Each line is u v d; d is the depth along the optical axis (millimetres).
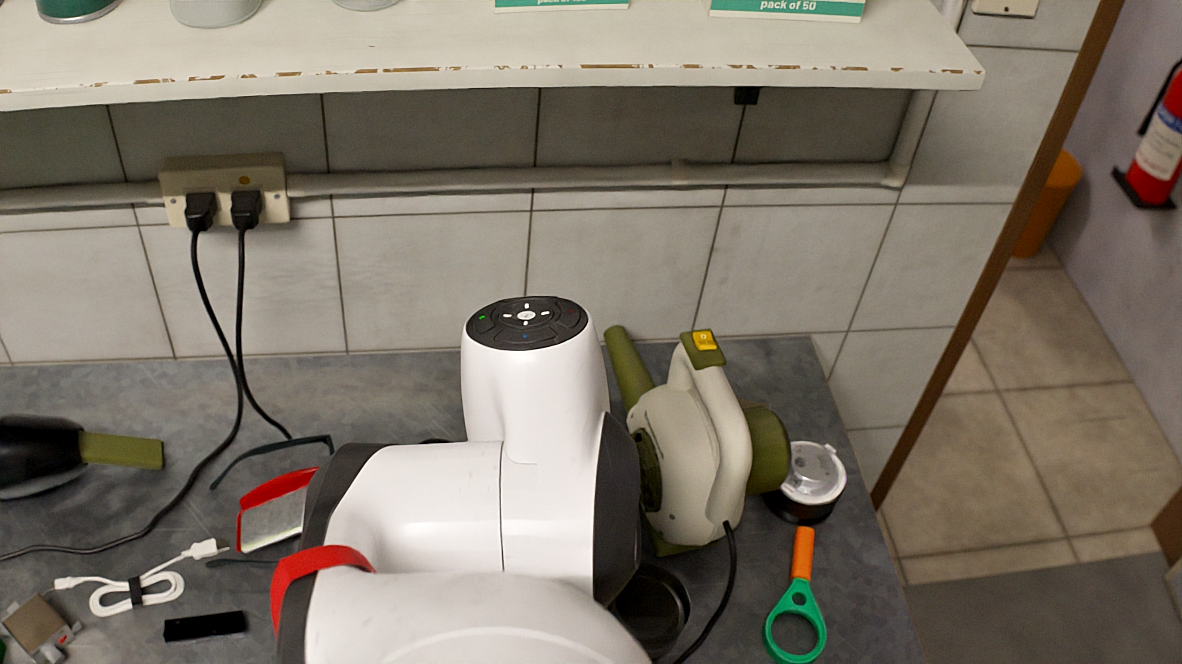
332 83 665
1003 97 954
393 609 327
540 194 1013
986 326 2320
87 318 1094
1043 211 2365
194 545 967
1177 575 1761
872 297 1154
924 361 1247
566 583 500
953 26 871
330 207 1007
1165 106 1891
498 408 551
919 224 1074
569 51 681
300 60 669
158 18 711
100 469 1036
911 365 1251
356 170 976
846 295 1148
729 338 1188
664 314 1150
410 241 1046
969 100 955
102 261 1035
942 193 1043
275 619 418
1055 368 2226
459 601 310
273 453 1057
